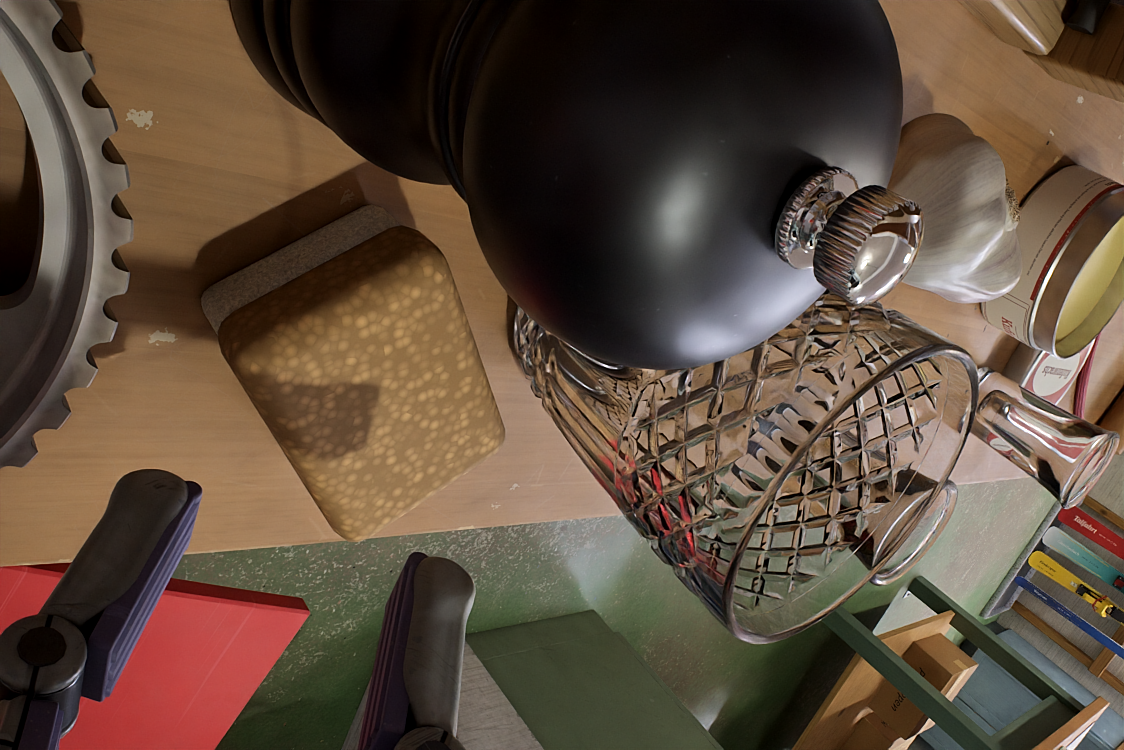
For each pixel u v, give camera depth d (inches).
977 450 21.06
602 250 3.71
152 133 6.59
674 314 3.96
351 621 60.24
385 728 5.17
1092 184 15.39
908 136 11.55
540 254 3.86
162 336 7.48
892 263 3.60
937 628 123.06
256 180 7.27
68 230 5.75
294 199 7.55
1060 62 11.85
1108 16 11.35
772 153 3.65
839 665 129.99
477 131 3.92
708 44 3.43
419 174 5.98
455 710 5.47
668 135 3.47
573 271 3.82
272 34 5.92
